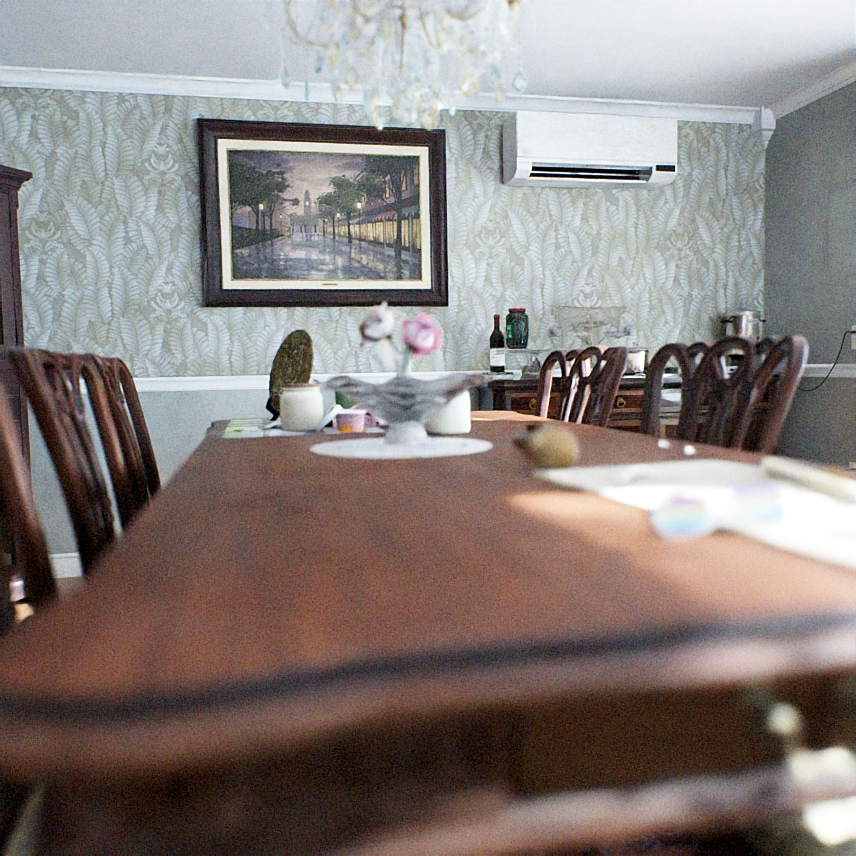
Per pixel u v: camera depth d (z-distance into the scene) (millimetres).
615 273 4132
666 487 1043
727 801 536
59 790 450
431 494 1047
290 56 3365
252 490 1113
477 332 3996
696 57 3465
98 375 1917
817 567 640
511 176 3842
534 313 4053
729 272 4270
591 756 520
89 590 615
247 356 3765
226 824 473
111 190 3593
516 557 694
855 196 3639
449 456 1487
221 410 3756
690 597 566
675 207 4180
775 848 815
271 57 3372
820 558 669
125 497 1883
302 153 3745
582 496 1007
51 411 1542
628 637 500
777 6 2982
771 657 508
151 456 2437
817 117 3866
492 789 507
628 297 4156
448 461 1409
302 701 446
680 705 531
